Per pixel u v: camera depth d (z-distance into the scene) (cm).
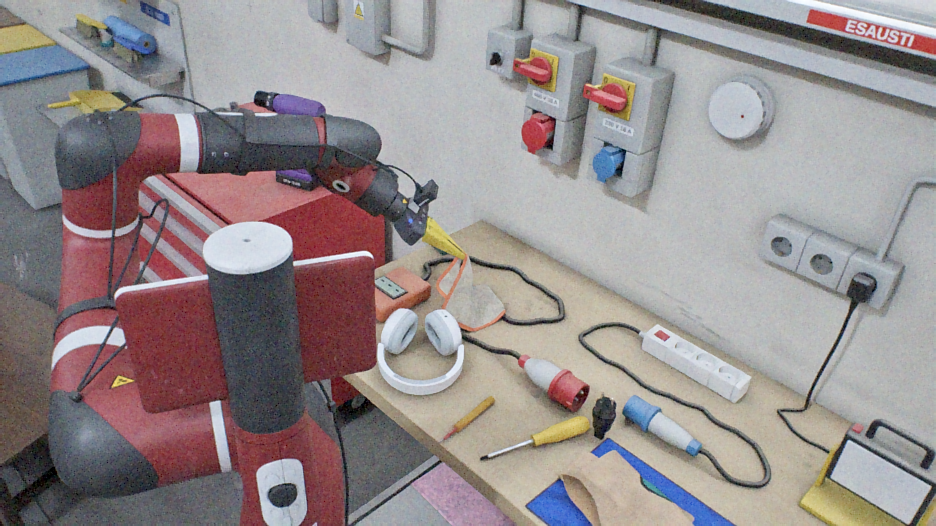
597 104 152.4
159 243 218.0
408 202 143.0
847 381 135.1
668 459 127.6
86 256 107.6
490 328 154.7
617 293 167.5
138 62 284.0
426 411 134.0
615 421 134.4
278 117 117.2
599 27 145.4
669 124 142.1
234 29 247.2
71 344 91.8
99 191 105.3
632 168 142.7
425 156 199.1
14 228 340.8
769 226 130.0
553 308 161.5
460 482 210.6
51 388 89.0
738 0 112.9
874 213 120.8
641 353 150.5
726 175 137.4
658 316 161.1
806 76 120.6
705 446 130.5
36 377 218.6
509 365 145.5
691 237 147.9
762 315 142.7
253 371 74.3
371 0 183.1
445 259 173.6
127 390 84.9
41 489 221.4
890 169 116.6
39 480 222.6
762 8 110.8
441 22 176.2
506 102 170.5
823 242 124.7
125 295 71.2
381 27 187.9
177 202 194.6
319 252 204.7
